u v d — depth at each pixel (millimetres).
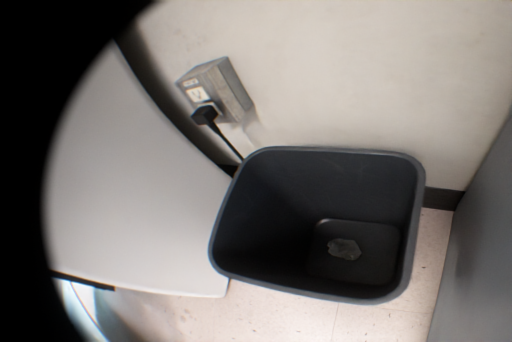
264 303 477
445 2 123
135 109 147
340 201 462
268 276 309
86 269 82
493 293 191
